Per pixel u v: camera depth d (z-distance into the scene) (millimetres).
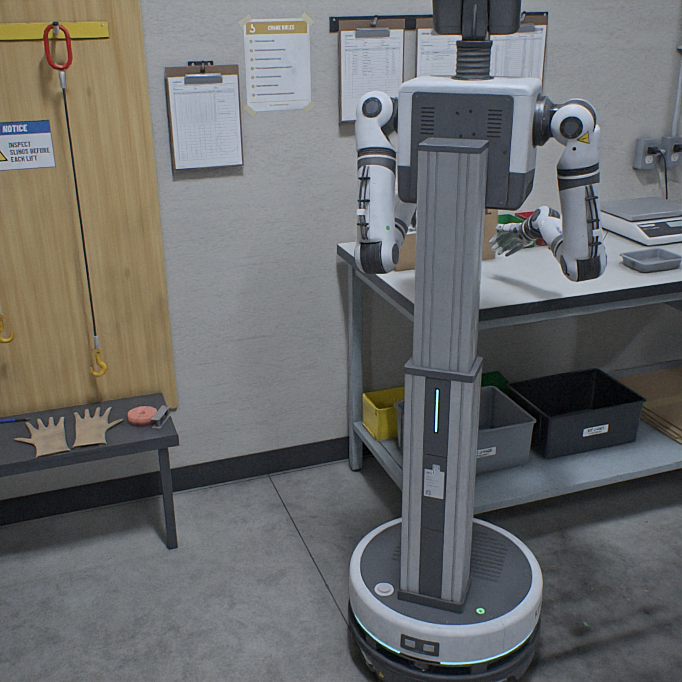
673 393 3314
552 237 2140
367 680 2294
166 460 2710
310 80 2780
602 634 2448
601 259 1962
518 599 2201
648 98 3243
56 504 3016
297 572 2719
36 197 2613
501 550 2392
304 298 3057
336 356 3189
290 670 2331
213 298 2940
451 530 2076
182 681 2298
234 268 2926
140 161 2679
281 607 2567
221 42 2644
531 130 1829
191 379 3022
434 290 1877
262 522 2975
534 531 2911
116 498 3087
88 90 2554
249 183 2836
